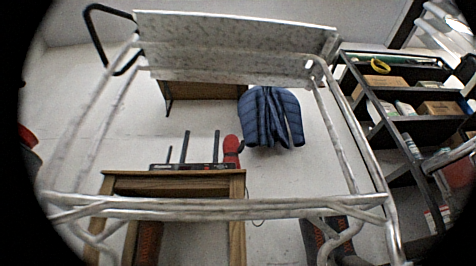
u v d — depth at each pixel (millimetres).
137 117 1675
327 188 1332
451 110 1400
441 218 797
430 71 1768
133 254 973
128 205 341
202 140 1551
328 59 834
